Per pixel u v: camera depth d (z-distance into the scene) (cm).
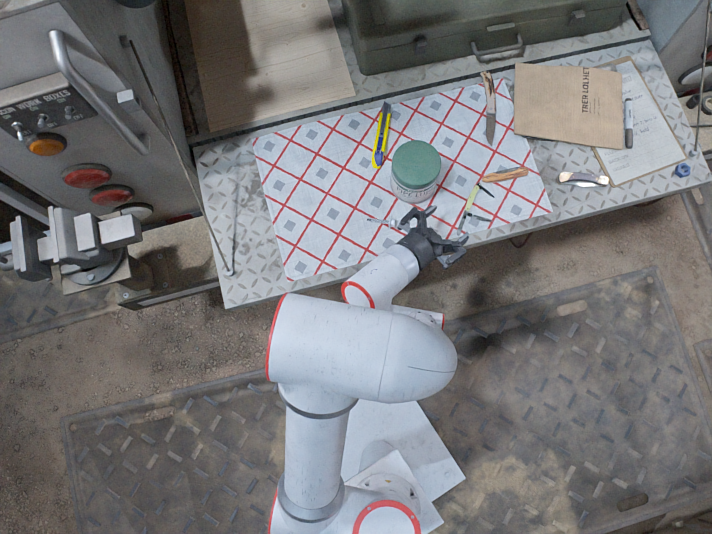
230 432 199.0
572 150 131.0
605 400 199.6
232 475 195.6
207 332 207.9
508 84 135.2
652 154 130.0
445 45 130.1
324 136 132.4
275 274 125.1
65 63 79.9
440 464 194.1
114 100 100.1
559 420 198.3
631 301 207.7
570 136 130.4
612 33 138.4
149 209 147.6
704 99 163.7
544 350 204.1
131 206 143.2
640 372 201.6
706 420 197.1
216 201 129.3
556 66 135.1
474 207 127.9
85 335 208.1
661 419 197.6
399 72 136.3
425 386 65.5
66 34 80.7
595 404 199.3
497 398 200.2
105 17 90.6
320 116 133.9
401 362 63.5
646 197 128.1
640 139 131.0
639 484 192.5
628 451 195.1
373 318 66.1
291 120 135.4
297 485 82.7
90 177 121.2
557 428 197.3
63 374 204.8
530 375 202.1
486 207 127.8
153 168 129.1
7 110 88.2
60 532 191.7
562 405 199.5
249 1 141.7
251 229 127.6
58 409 201.9
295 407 69.6
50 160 112.9
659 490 191.9
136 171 128.2
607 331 205.3
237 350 206.2
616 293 208.5
